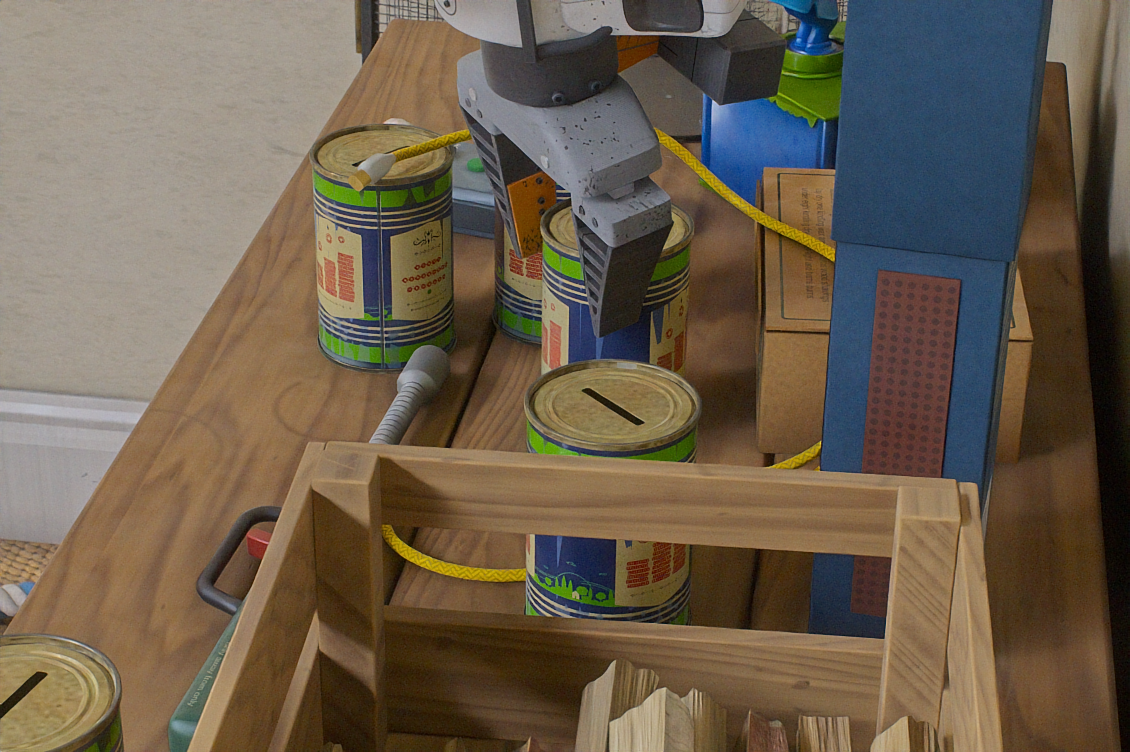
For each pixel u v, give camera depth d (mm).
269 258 1259
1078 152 1605
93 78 2250
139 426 1102
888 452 907
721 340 1184
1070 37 1779
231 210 2294
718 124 1323
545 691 860
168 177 2287
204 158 2272
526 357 1166
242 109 2241
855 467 915
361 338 1142
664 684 854
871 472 913
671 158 1382
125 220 2317
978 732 690
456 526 831
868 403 899
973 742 700
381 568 837
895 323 881
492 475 819
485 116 1042
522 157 1057
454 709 868
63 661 771
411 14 2171
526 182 1064
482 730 872
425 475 822
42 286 2366
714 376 1151
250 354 1165
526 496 822
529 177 1064
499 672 858
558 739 870
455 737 876
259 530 996
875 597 938
